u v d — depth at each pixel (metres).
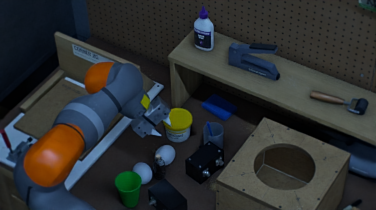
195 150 2.778
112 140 2.800
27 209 2.893
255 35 2.706
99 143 2.791
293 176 2.664
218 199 2.462
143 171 2.638
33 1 2.945
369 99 2.555
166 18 2.896
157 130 2.603
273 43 2.684
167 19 2.896
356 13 2.416
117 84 2.376
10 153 2.725
